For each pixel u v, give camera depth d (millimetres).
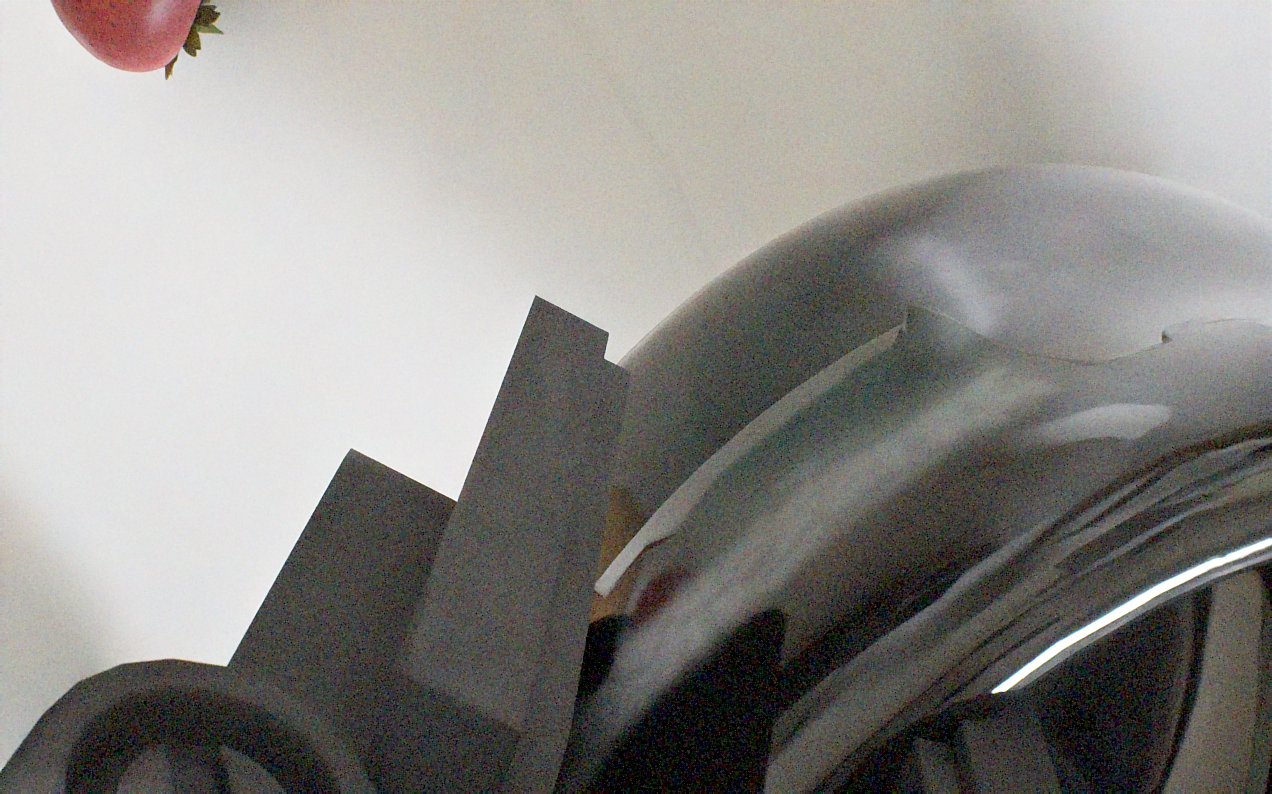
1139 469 63
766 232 169
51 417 253
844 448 79
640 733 71
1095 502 62
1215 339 71
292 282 210
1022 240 94
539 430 67
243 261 213
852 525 70
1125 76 142
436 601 51
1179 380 67
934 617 62
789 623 67
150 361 233
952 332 85
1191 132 141
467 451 206
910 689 61
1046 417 69
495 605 53
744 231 170
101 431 247
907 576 64
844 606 65
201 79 202
